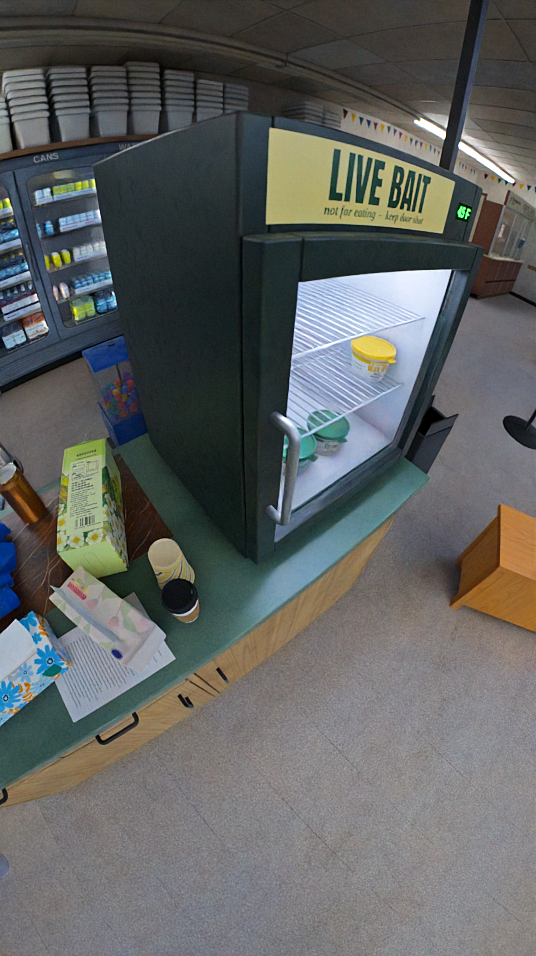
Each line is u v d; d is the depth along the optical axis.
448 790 0.954
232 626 0.602
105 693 0.496
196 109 1.898
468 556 1.557
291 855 0.818
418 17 0.814
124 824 0.847
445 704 1.207
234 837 0.860
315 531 0.750
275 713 1.204
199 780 1.003
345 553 0.717
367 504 0.805
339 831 0.879
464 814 0.876
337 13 0.917
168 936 0.567
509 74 1.106
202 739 1.116
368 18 0.922
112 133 1.711
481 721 1.137
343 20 0.983
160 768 1.019
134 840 0.810
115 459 0.867
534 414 2.362
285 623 0.973
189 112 1.892
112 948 0.501
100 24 0.848
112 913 0.597
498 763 1.000
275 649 1.240
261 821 0.908
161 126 1.968
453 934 0.541
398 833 0.857
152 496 0.793
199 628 0.595
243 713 1.199
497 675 1.272
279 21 1.053
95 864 0.718
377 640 1.420
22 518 0.693
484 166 4.568
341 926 0.617
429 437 1.495
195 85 1.720
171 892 0.689
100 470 0.667
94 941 0.506
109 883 0.677
